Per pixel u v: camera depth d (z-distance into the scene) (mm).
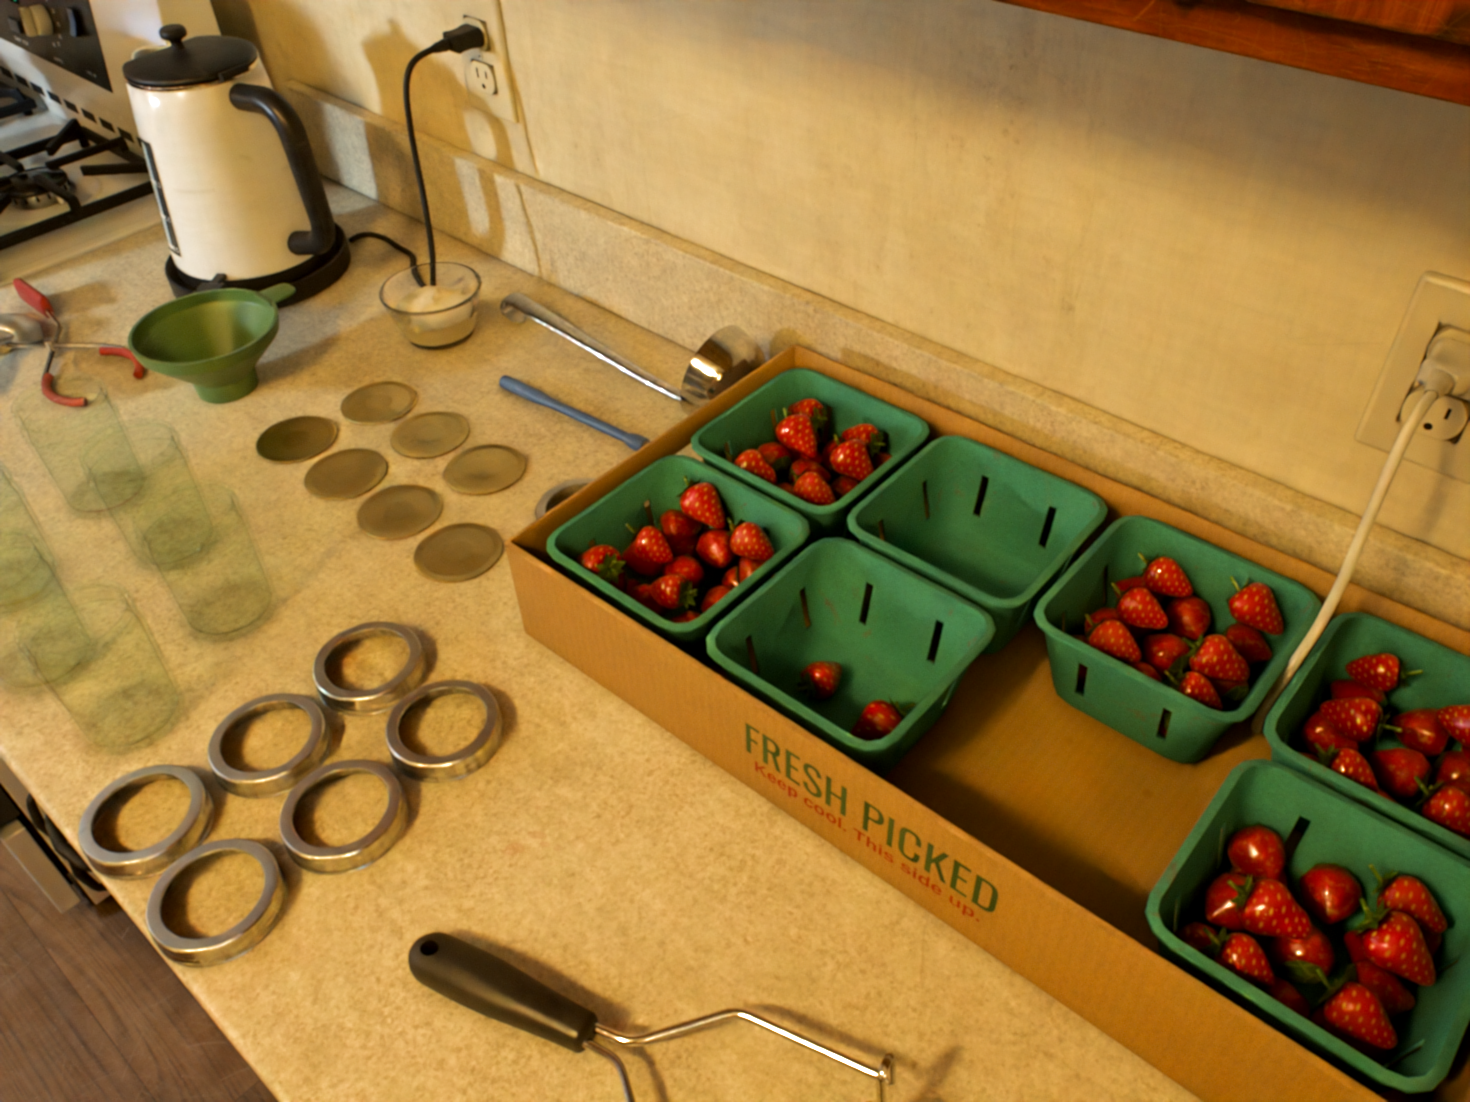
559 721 743
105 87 1362
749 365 924
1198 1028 527
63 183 1346
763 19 829
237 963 625
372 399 1016
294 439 975
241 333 1045
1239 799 610
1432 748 656
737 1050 582
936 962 614
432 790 706
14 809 1498
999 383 835
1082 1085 564
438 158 1176
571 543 769
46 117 1548
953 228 814
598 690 761
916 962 614
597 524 782
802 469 845
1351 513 719
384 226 1265
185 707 761
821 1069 574
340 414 1003
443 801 700
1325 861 605
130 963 1615
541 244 1133
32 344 1076
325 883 660
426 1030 594
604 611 701
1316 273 659
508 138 1113
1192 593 749
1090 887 638
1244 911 557
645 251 1029
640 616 719
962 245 816
